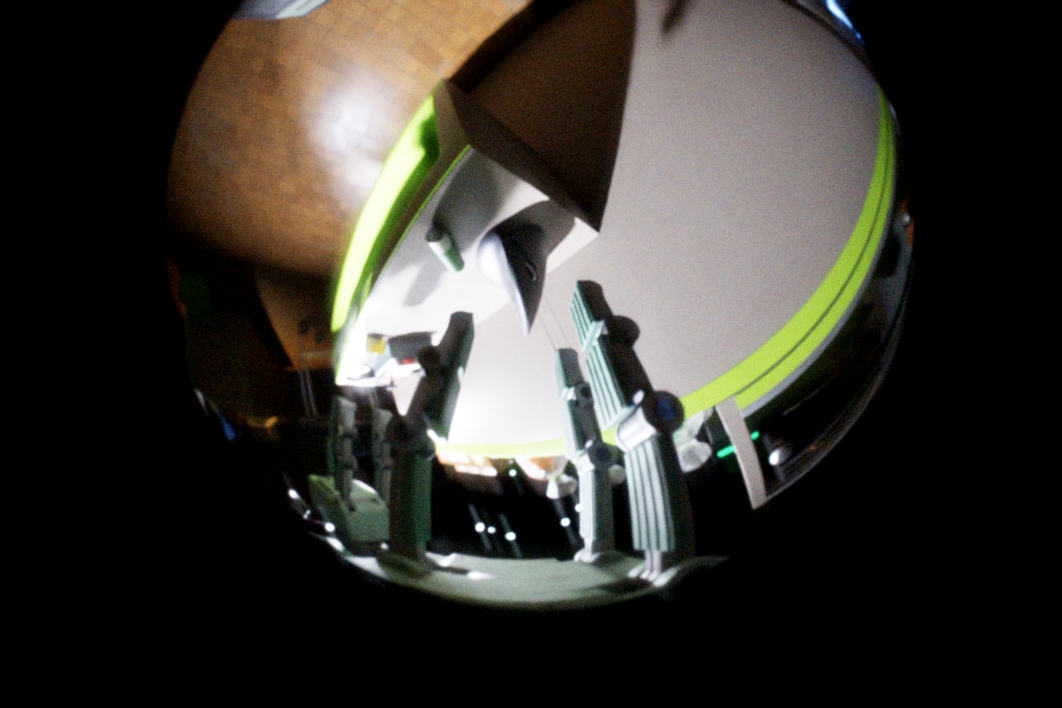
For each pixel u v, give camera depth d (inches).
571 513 74.23
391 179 9.82
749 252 5.95
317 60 10.65
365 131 21.59
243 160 9.75
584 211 10.87
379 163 26.30
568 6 18.28
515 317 11.78
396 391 19.55
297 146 16.17
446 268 6.85
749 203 6.23
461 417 12.36
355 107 18.38
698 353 6.26
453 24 16.57
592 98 12.29
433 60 19.28
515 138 10.46
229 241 12.24
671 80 9.20
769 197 5.64
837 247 2.97
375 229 11.63
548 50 17.00
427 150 9.68
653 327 7.65
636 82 10.58
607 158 10.75
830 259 3.22
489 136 5.84
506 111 17.65
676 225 8.07
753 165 6.22
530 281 6.28
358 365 11.71
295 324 39.86
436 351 3.10
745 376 4.71
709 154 7.59
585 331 3.19
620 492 82.98
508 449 9.52
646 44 10.60
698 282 7.03
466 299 9.52
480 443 10.79
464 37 18.53
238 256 15.37
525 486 137.34
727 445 9.42
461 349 3.36
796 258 4.50
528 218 6.68
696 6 8.15
